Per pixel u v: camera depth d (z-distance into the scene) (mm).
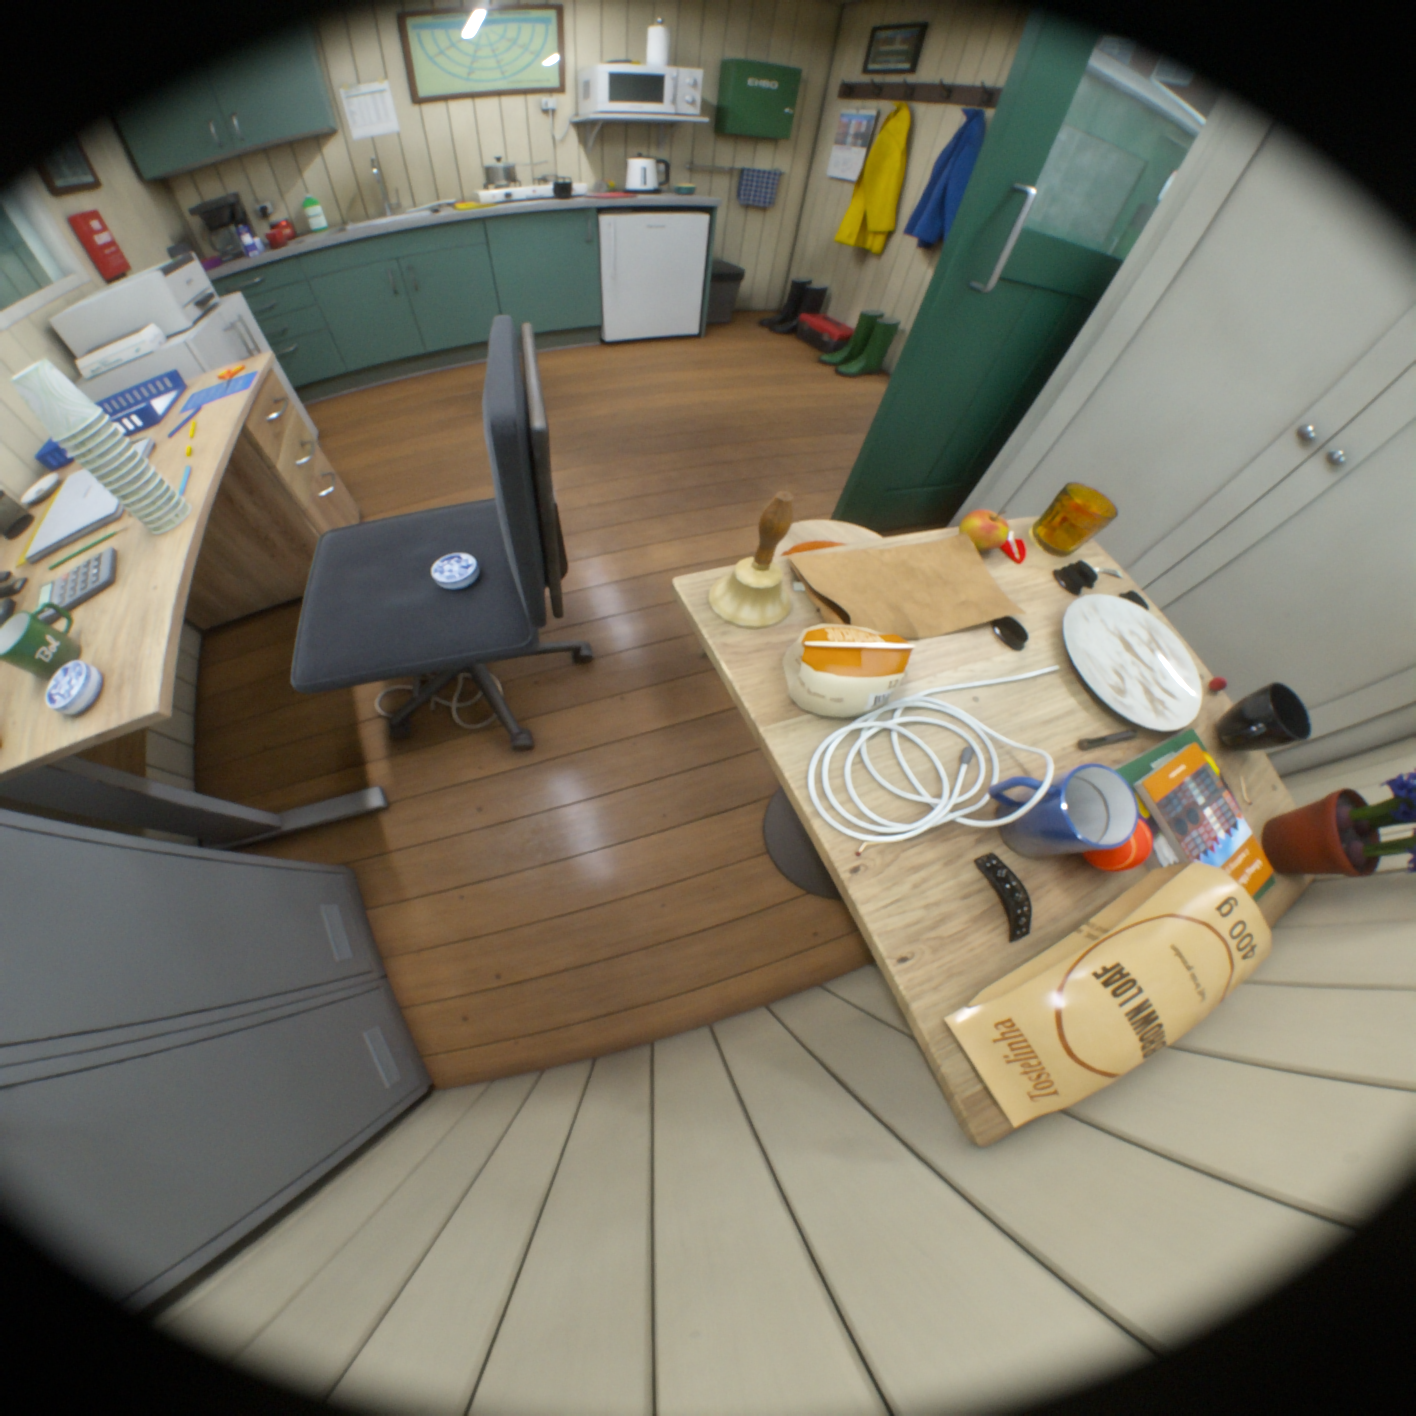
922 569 541
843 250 1943
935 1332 107
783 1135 406
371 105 857
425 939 962
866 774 428
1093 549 601
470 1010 897
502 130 1178
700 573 523
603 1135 502
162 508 524
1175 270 507
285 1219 295
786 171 1679
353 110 850
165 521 540
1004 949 358
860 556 535
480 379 2029
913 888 383
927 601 522
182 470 629
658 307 2063
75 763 504
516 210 1347
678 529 1544
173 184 812
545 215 1427
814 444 1833
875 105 1090
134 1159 210
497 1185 392
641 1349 133
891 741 444
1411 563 419
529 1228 298
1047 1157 231
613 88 960
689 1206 308
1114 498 956
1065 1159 220
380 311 1624
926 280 1681
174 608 493
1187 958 253
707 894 1050
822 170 1623
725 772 1183
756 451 1780
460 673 1245
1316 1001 219
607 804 1133
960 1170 258
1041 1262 136
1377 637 517
